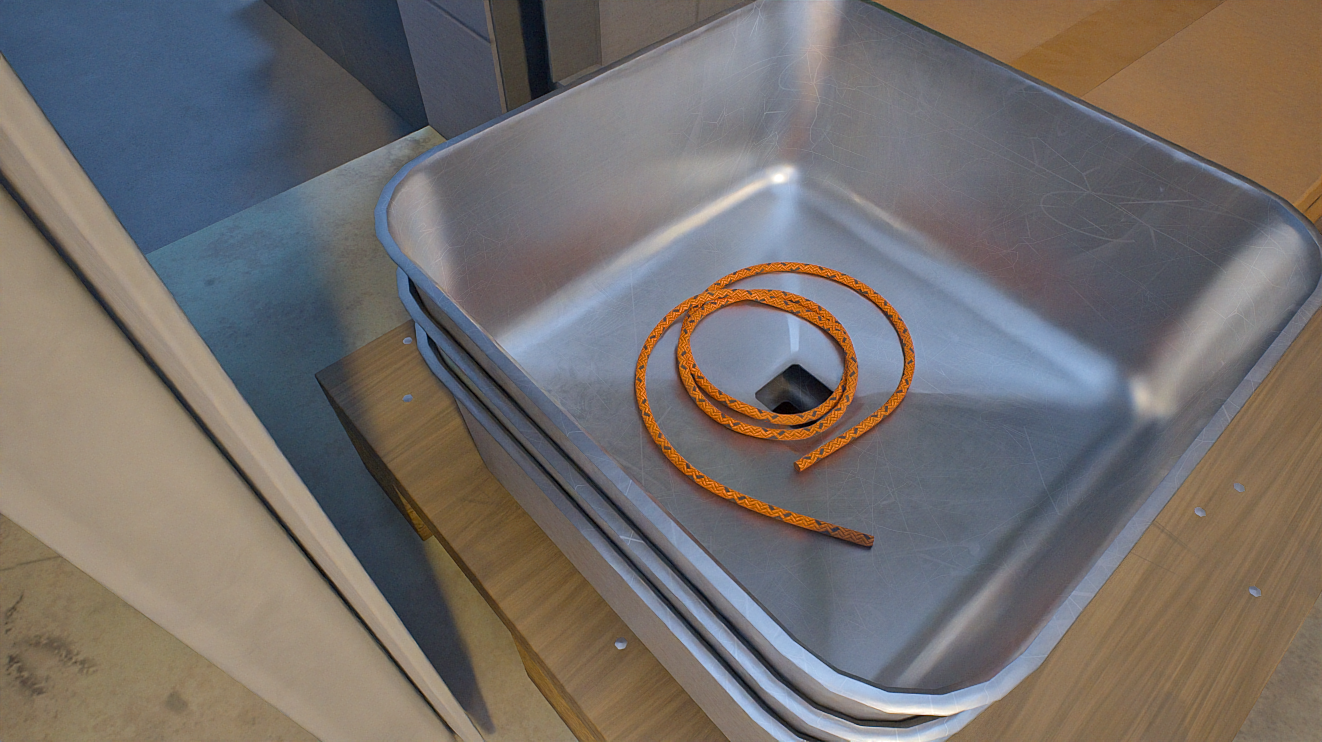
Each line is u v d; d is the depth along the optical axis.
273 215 0.931
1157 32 0.506
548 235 0.488
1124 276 0.460
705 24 0.482
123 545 0.229
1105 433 0.469
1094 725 0.452
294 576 0.301
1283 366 0.619
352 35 1.929
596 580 0.450
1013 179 0.482
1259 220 0.391
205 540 0.253
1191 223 0.418
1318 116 0.450
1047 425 0.474
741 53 0.516
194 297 0.848
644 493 0.280
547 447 0.340
